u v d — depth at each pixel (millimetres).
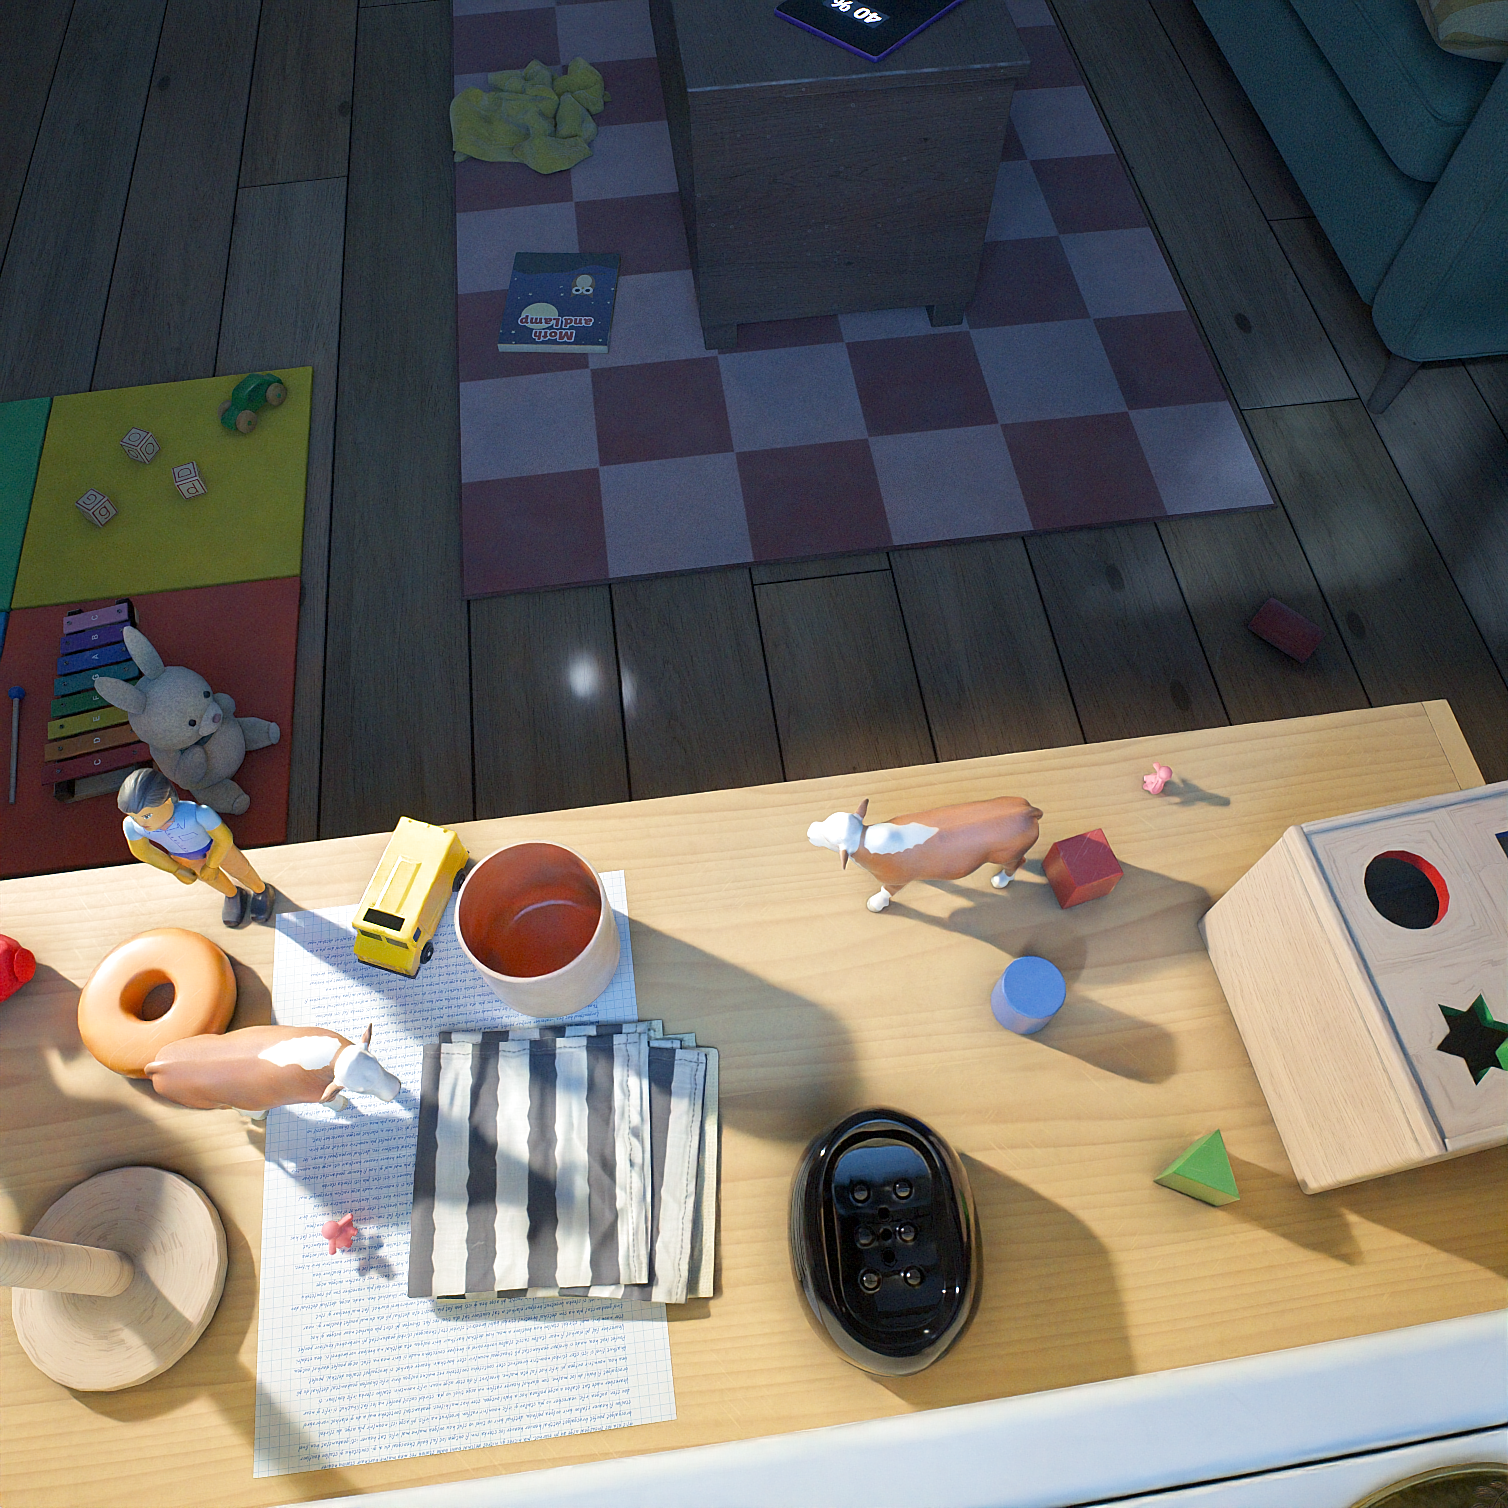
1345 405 1728
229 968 659
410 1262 592
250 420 1686
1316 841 557
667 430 1701
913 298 1731
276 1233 606
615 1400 570
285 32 2190
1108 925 683
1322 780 726
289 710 1482
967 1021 657
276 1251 602
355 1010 662
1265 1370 390
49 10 2242
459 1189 607
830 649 1531
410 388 1753
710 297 1679
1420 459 1679
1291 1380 388
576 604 1567
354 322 1819
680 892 694
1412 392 1740
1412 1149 505
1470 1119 496
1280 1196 612
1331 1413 383
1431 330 1511
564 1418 567
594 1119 625
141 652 1250
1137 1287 593
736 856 705
